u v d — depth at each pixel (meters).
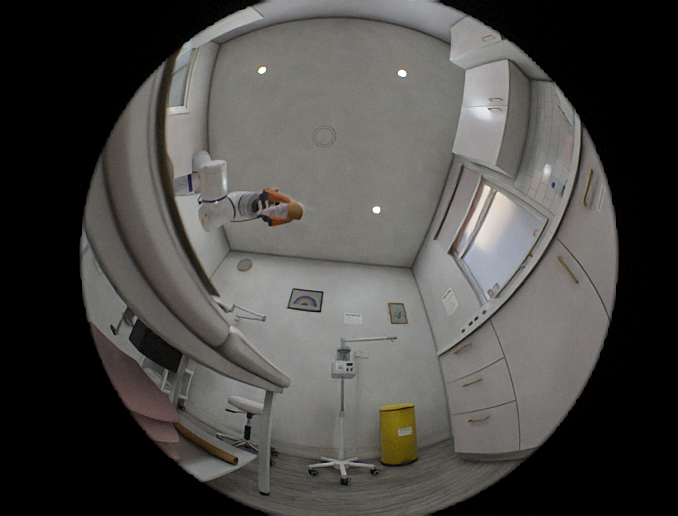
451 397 0.625
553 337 0.197
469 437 0.316
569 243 0.187
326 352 1.442
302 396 1.062
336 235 2.212
